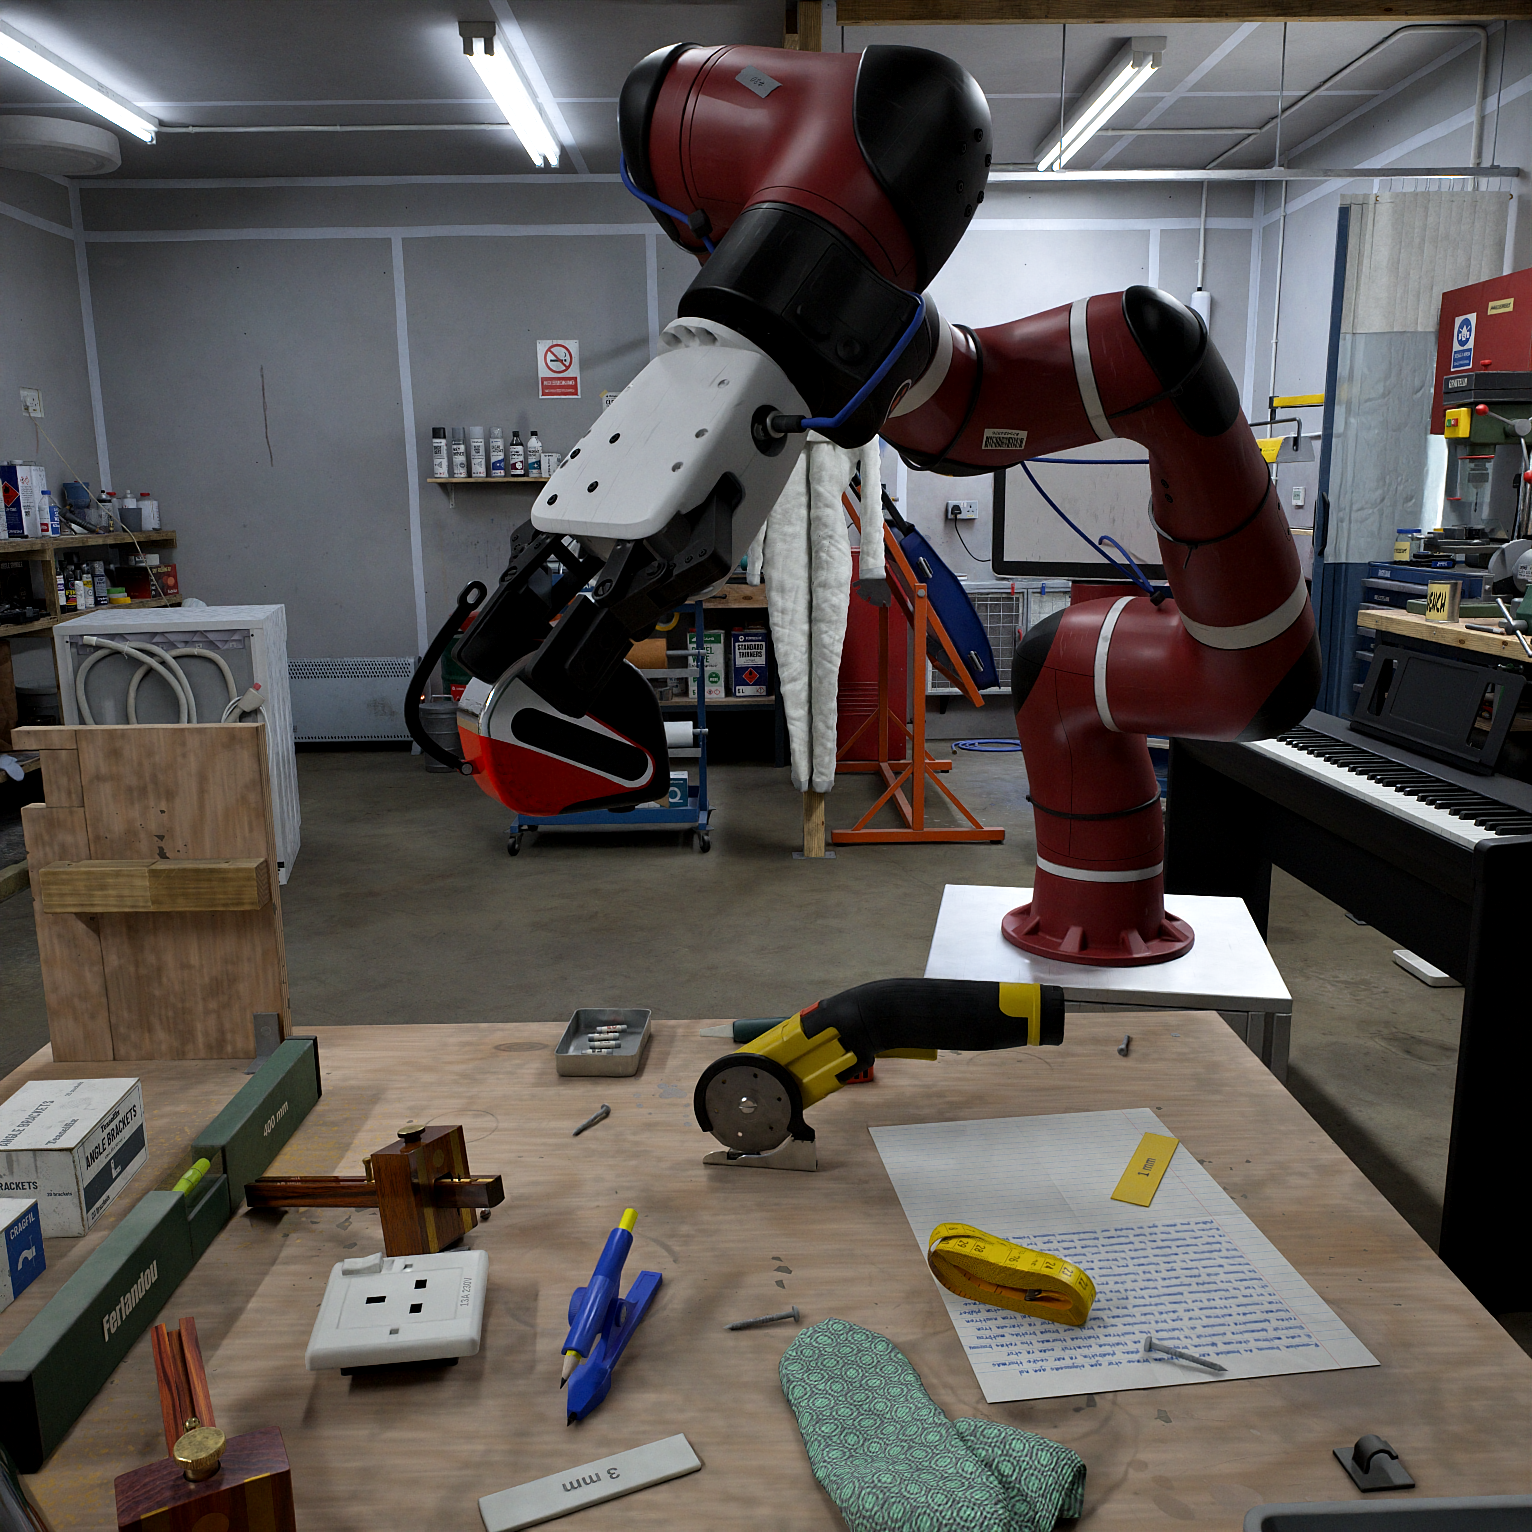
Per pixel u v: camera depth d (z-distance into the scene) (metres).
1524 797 2.118
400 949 3.744
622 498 0.542
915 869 4.468
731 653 6.328
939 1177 0.883
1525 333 3.756
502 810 5.380
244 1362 0.704
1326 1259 0.785
